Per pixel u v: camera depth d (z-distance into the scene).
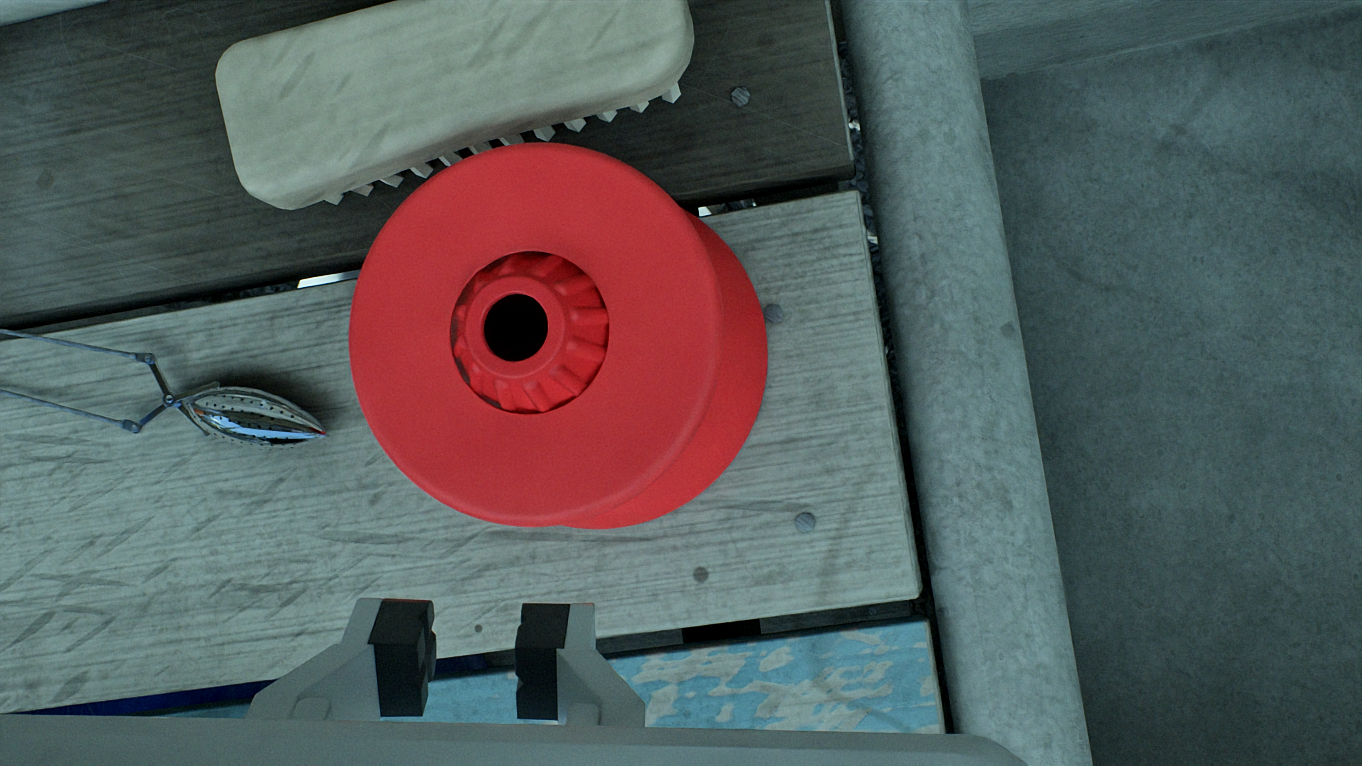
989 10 0.613
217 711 0.470
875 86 0.445
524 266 0.367
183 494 0.478
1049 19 0.638
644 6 0.405
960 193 0.432
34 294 0.492
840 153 0.441
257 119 0.427
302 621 0.467
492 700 0.452
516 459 0.370
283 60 0.426
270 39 0.428
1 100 0.500
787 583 0.436
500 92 0.412
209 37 0.486
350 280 0.471
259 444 0.454
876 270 1.189
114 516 0.482
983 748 0.212
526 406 0.371
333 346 0.470
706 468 0.433
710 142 0.449
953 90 0.437
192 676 0.473
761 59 0.447
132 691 0.477
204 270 0.481
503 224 0.375
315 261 0.474
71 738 0.208
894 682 0.428
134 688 0.477
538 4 0.411
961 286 0.431
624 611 0.446
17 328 0.517
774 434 0.439
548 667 0.249
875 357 0.435
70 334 0.489
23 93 0.498
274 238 0.476
